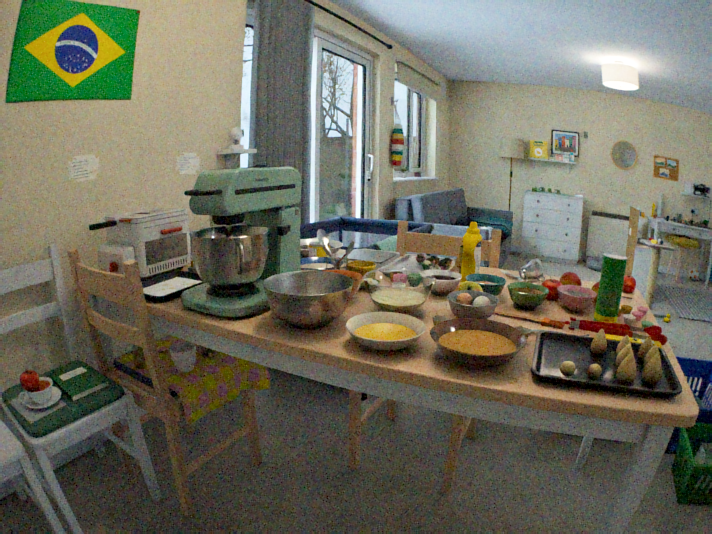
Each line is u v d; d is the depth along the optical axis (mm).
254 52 2057
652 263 3183
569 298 1047
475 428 1750
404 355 834
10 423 1046
